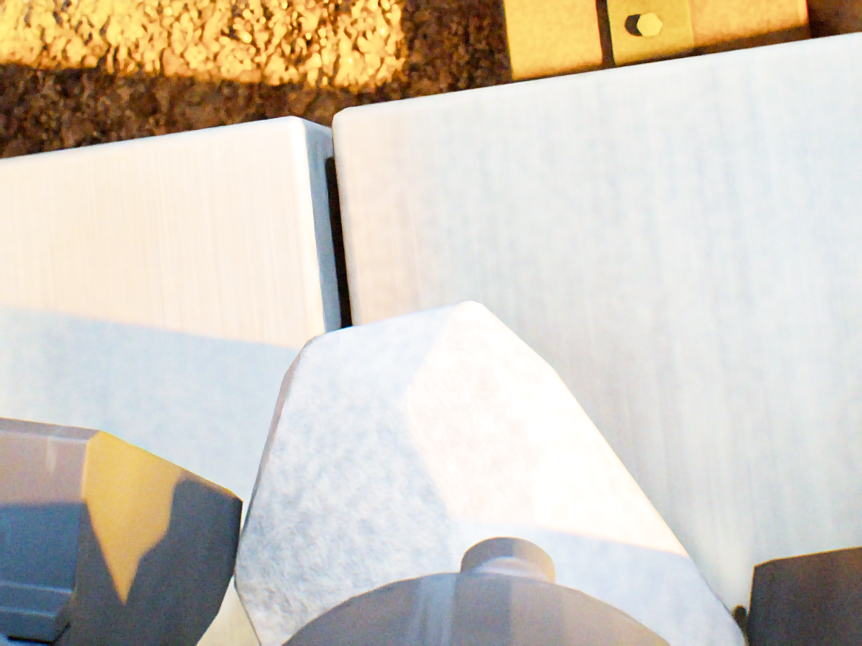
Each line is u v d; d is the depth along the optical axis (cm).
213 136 31.2
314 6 97.0
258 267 30.6
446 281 29.7
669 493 28.3
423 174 30.0
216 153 31.1
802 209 28.3
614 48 88.3
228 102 97.7
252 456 30.3
